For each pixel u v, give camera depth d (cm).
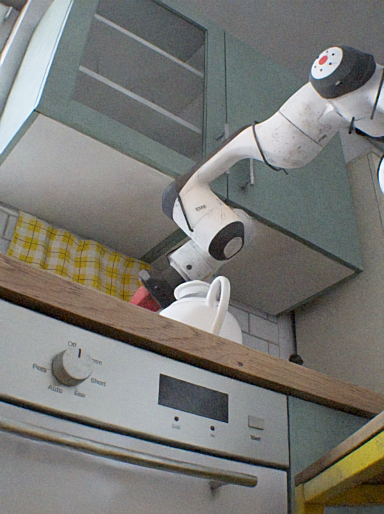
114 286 143.7
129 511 60.7
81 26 137.3
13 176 135.2
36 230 136.3
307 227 155.6
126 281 147.9
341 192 176.0
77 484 58.7
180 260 124.5
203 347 75.8
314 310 182.4
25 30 176.7
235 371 78.2
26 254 132.1
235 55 176.2
